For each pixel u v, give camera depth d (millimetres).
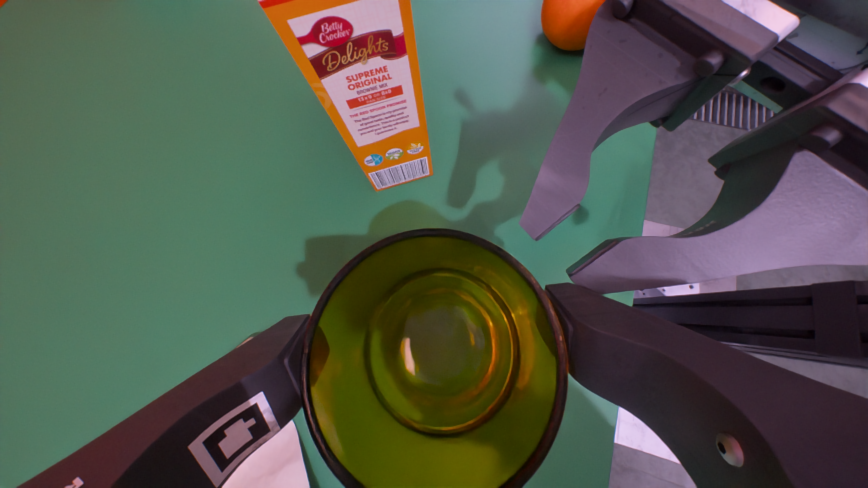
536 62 297
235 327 237
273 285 246
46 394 231
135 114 305
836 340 220
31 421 226
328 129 287
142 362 234
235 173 279
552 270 237
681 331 63
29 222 275
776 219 69
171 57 325
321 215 261
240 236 260
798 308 249
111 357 236
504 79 293
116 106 309
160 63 323
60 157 294
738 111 1178
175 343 236
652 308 440
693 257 77
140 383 229
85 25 345
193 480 59
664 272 80
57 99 316
